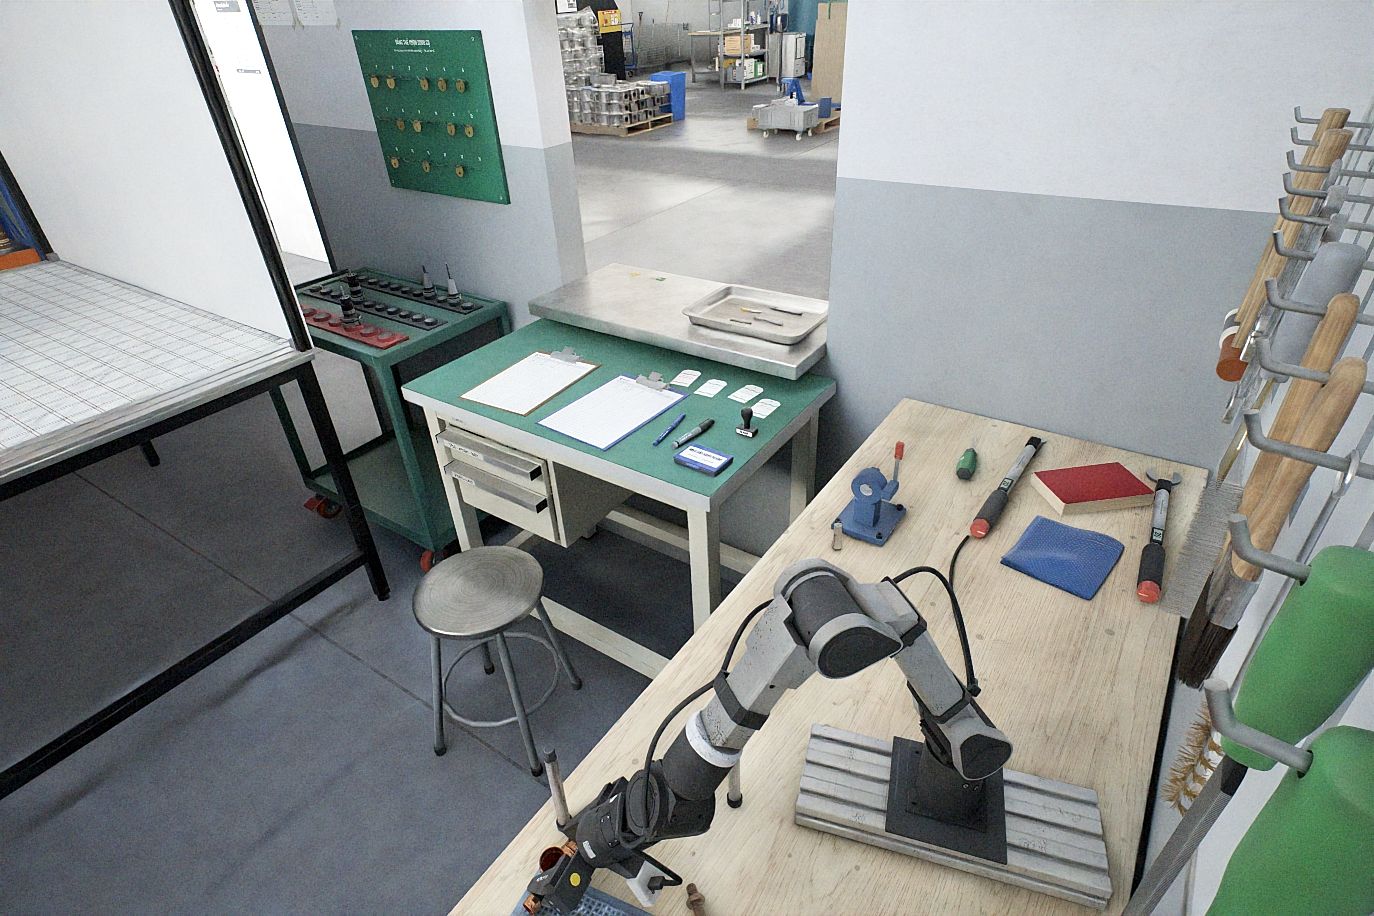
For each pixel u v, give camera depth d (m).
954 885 0.850
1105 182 1.393
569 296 2.251
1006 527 1.377
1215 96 1.254
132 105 2.006
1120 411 1.565
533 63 2.018
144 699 1.979
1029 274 1.541
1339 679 0.268
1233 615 0.448
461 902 0.859
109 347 2.141
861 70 1.543
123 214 2.369
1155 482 1.472
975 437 1.633
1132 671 1.091
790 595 0.671
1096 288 1.483
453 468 2.036
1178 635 1.229
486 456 1.897
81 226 2.612
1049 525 1.369
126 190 2.274
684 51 18.393
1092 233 1.443
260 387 1.998
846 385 1.914
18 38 2.198
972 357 1.690
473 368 2.063
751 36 13.338
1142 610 1.190
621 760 1.002
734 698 0.674
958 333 1.683
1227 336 0.984
